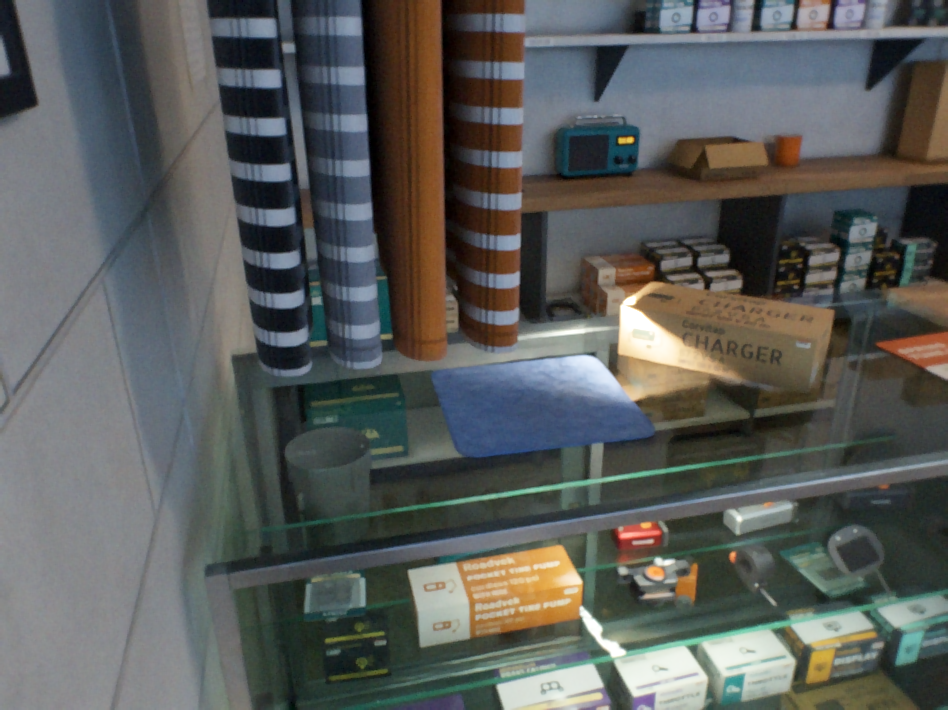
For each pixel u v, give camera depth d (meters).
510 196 0.529
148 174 0.737
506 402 0.927
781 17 2.254
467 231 0.556
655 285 1.101
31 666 0.333
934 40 2.681
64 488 0.401
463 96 0.521
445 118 0.658
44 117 0.437
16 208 0.377
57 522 0.385
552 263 2.685
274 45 0.463
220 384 1.118
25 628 0.332
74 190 0.481
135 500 0.547
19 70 0.371
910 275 2.651
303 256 0.587
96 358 0.488
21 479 0.345
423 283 0.540
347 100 0.481
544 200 2.220
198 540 0.787
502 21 0.486
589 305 2.577
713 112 2.601
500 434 0.856
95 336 0.491
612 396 0.937
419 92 0.491
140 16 0.791
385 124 0.515
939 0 2.403
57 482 0.391
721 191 2.337
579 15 2.377
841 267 2.590
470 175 0.537
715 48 2.515
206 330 1.030
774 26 2.261
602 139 2.410
